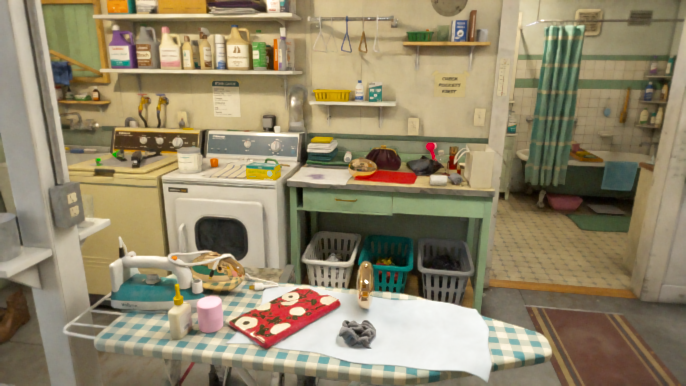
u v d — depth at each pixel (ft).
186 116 10.358
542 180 15.214
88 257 8.982
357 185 8.032
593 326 8.854
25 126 3.608
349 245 10.703
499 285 10.487
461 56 9.160
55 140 3.769
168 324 3.748
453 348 3.460
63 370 4.259
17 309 8.589
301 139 9.612
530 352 3.425
